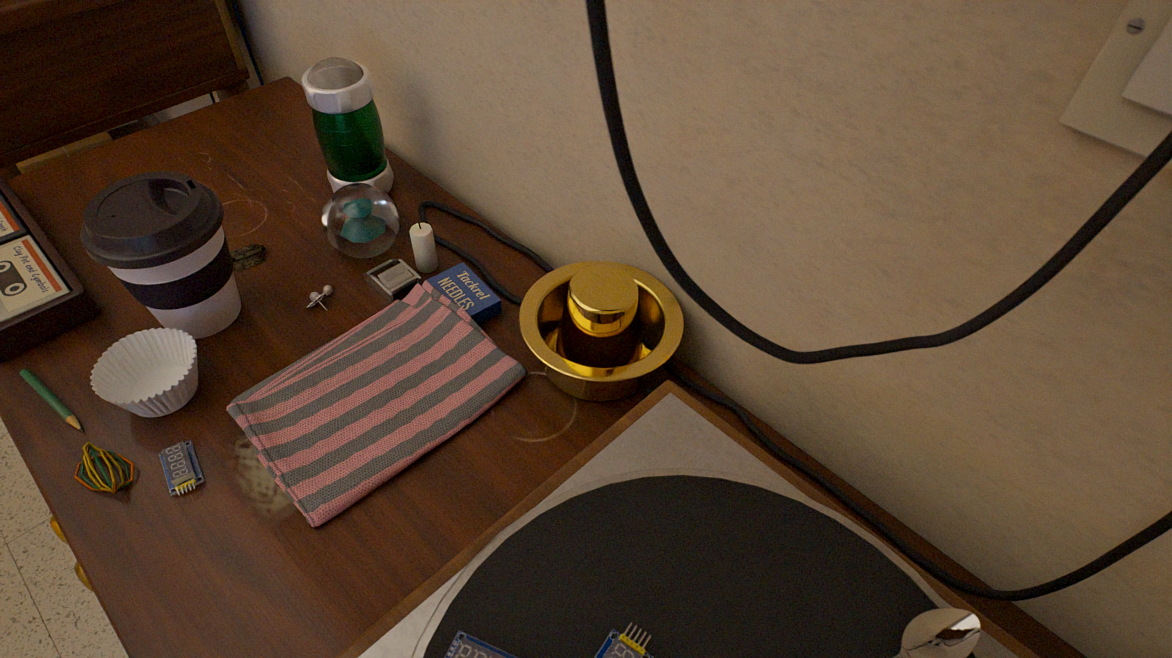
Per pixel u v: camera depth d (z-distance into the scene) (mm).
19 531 1120
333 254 656
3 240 619
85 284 622
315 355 567
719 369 574
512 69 565
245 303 611
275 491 491
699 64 428
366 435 513
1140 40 263
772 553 360
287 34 850
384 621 351
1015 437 404
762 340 315
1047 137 311
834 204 410
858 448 504
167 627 428
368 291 624
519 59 552
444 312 584
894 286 410
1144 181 241
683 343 591
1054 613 451
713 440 425
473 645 316
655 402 444
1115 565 400
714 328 551
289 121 804
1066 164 311
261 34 910
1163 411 336
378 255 656
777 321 496
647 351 583
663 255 284
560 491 400
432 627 334
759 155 431
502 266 650
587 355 528
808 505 381
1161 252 302
